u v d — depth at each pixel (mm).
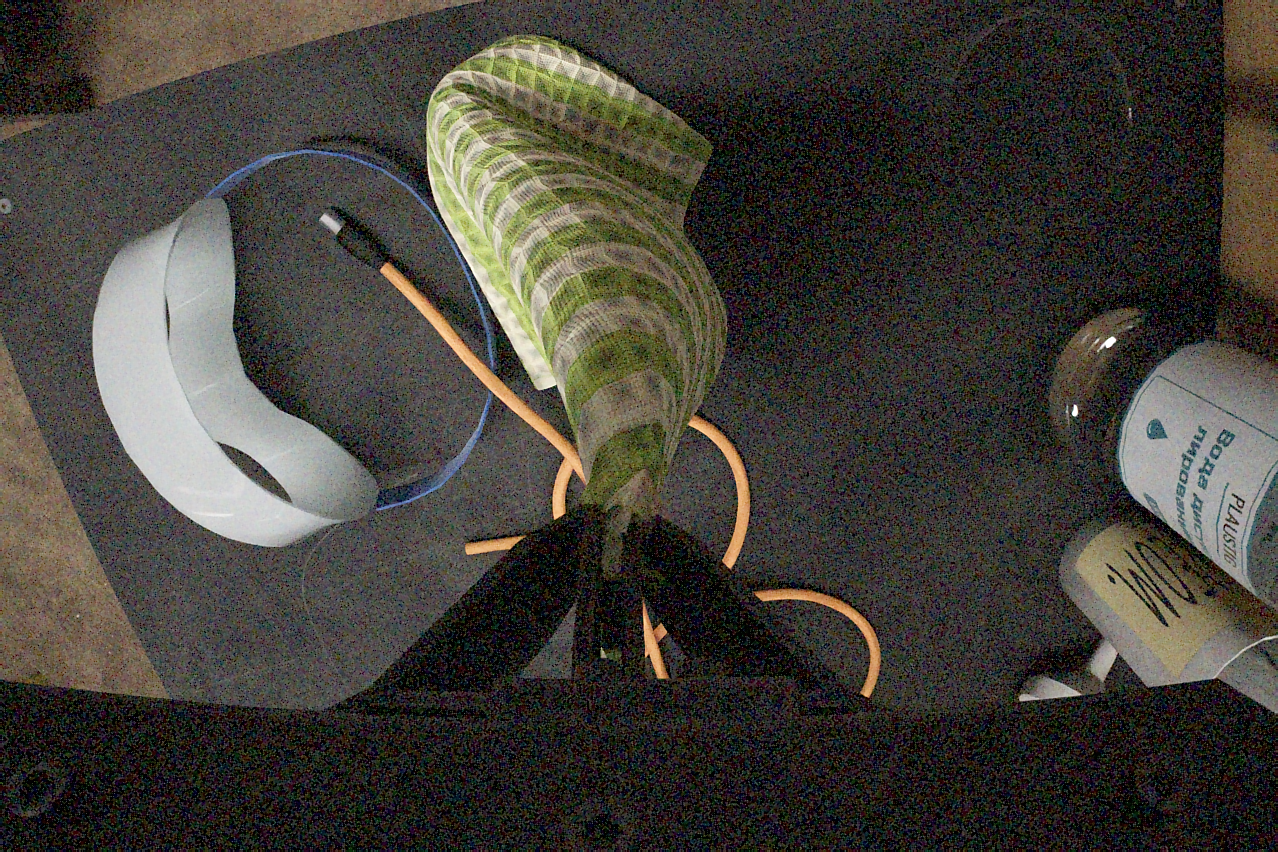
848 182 357
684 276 205
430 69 325
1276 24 300
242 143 329
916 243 370
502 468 399
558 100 311
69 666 1364
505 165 221
